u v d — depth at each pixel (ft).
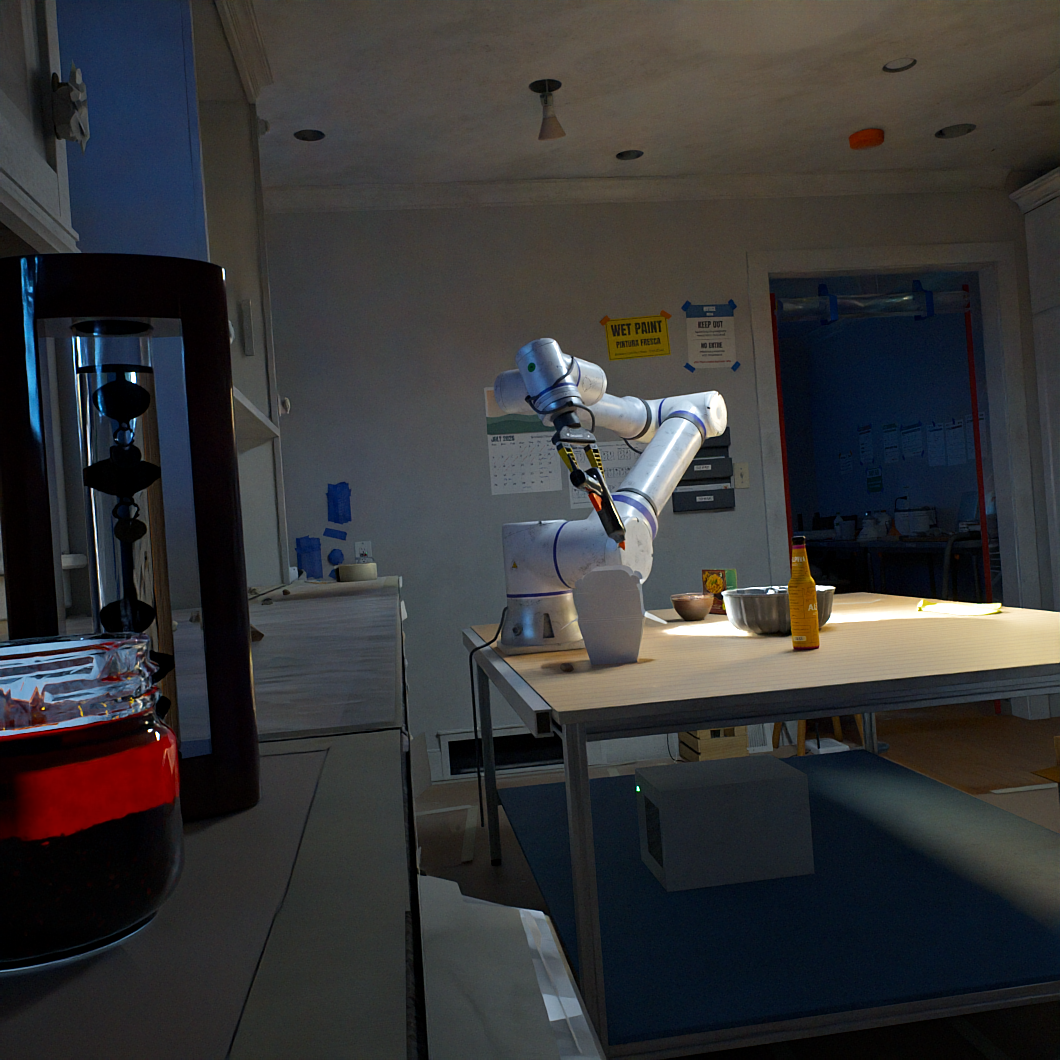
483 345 14.622
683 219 15.026
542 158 13.709
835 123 13.231
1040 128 13.956
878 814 8.780
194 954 0.886
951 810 8.741
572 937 6.618
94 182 6.629
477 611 14.552
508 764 14.812
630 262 14.915
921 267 15.528
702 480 14.991
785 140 13.704
